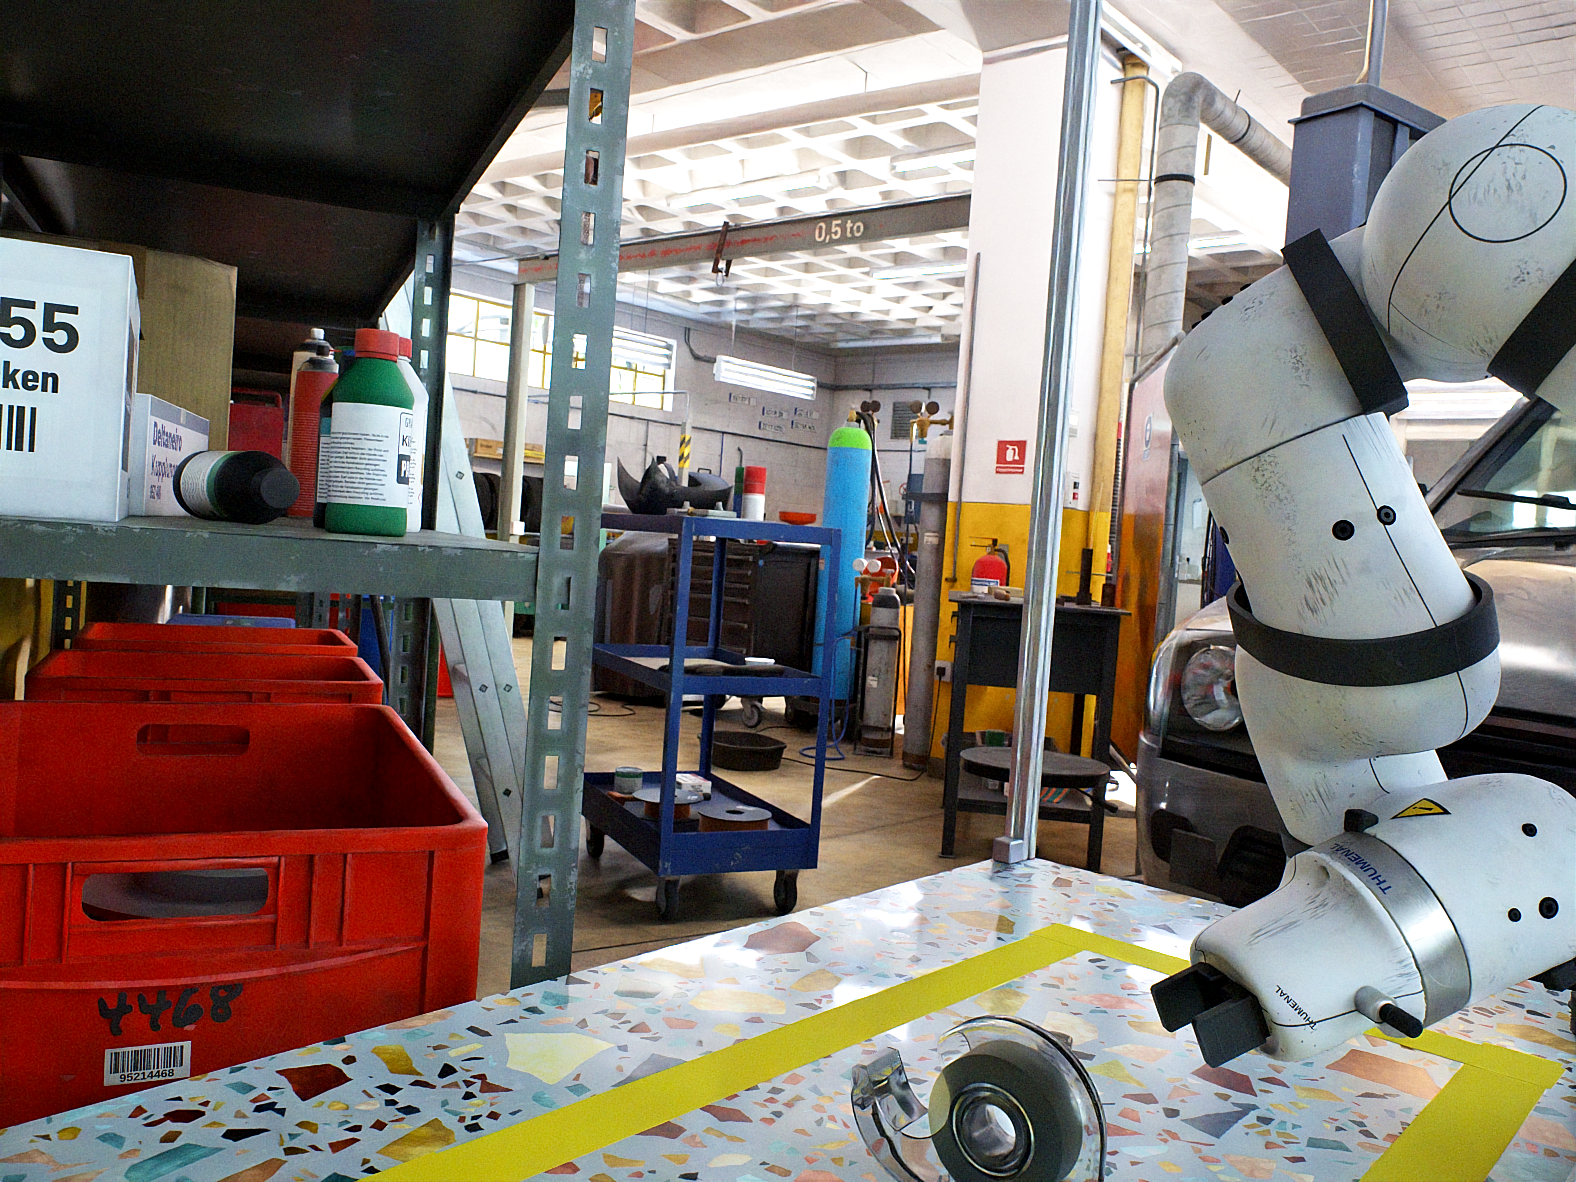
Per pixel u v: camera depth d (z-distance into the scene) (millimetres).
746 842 3284
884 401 17067
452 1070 575
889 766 5800
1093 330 5462
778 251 7010
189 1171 472
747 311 14873
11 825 1282
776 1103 565
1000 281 5419
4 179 1524
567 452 794
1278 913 498
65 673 1705
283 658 1827
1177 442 3874
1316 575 507
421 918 889
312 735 1395
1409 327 453
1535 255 393
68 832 1304
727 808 3466
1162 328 5282
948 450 5678
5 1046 789
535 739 797
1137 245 10153
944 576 5572
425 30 998
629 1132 527
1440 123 4258
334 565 747
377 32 1010
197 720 1347
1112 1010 713
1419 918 473
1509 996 789
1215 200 8315
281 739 1382
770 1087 581
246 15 994
